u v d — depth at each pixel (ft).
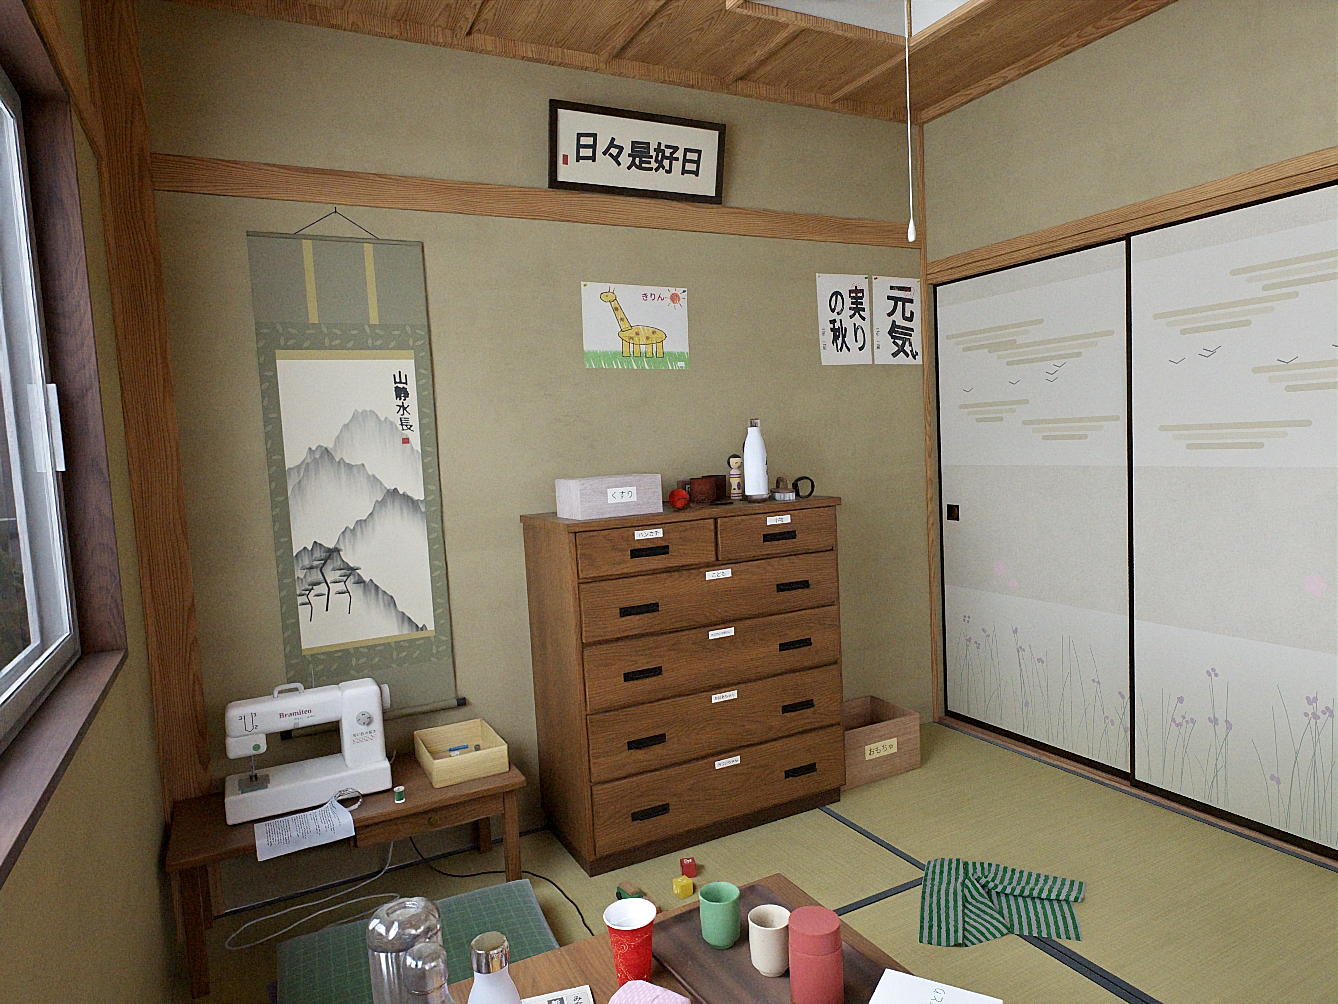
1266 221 7.339
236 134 7.215
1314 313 7.074
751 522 8.193
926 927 6.664
